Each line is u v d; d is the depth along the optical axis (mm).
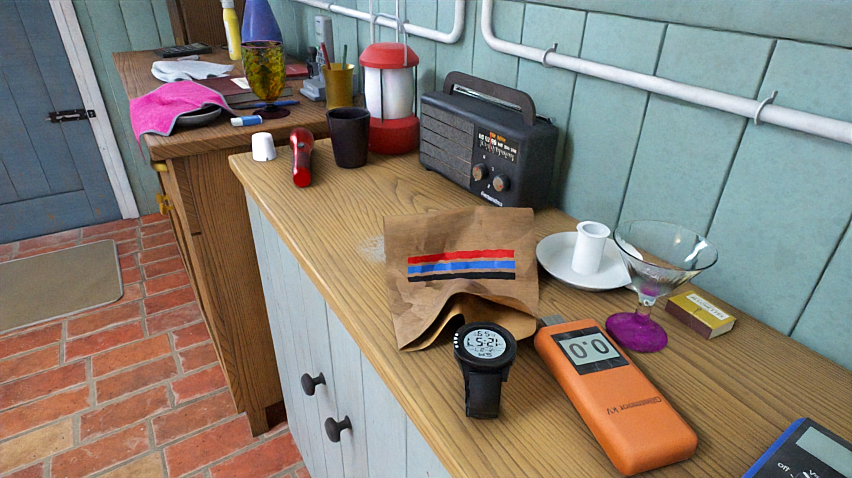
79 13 1872
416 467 484
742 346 474
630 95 584
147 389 1430
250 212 906
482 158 696
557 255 604
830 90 421
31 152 1990
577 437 382
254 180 779
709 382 434
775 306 506
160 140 868
